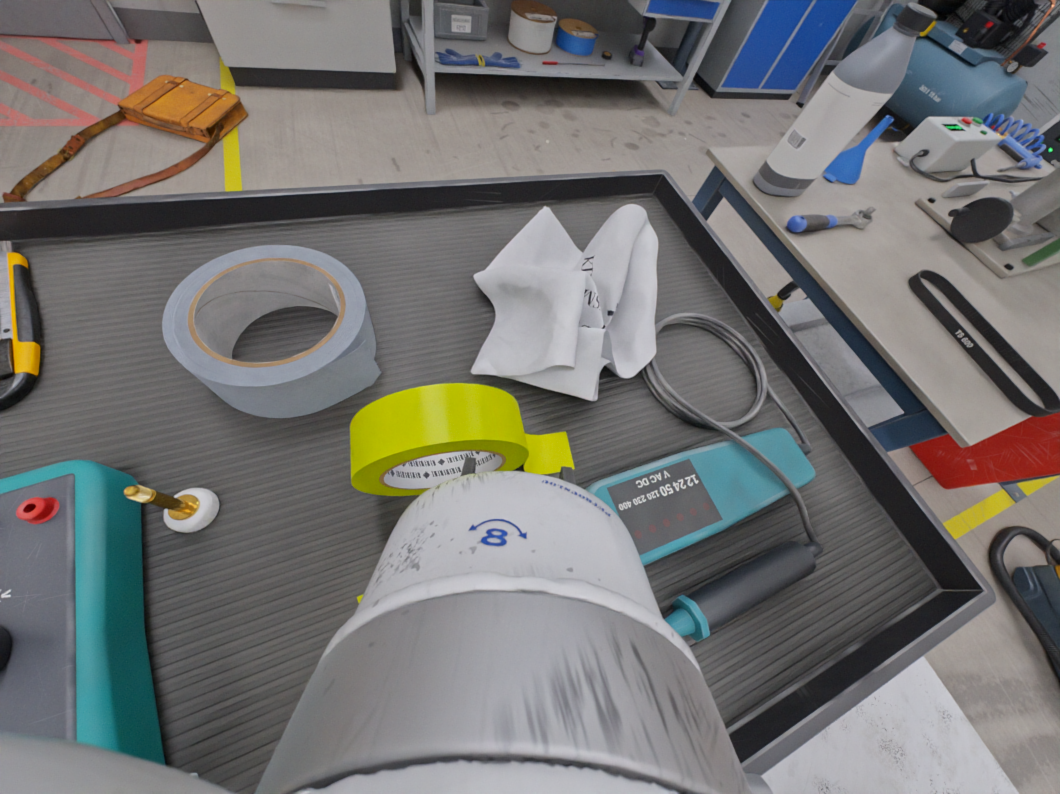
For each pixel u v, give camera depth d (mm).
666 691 51
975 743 363
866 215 681
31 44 1757
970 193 816
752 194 684
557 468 261
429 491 110
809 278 645
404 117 2012
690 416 292
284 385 212
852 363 1375
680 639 65
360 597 206
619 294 282
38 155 1462
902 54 518
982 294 664
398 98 2086
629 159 2215
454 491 103
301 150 1744
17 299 240
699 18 2109
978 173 876
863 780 333
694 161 2339
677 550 226
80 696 147
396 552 89
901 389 561
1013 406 537
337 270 252
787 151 634
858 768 337
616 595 62
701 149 2427
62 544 166
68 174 1445
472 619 53
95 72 1745
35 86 1634
